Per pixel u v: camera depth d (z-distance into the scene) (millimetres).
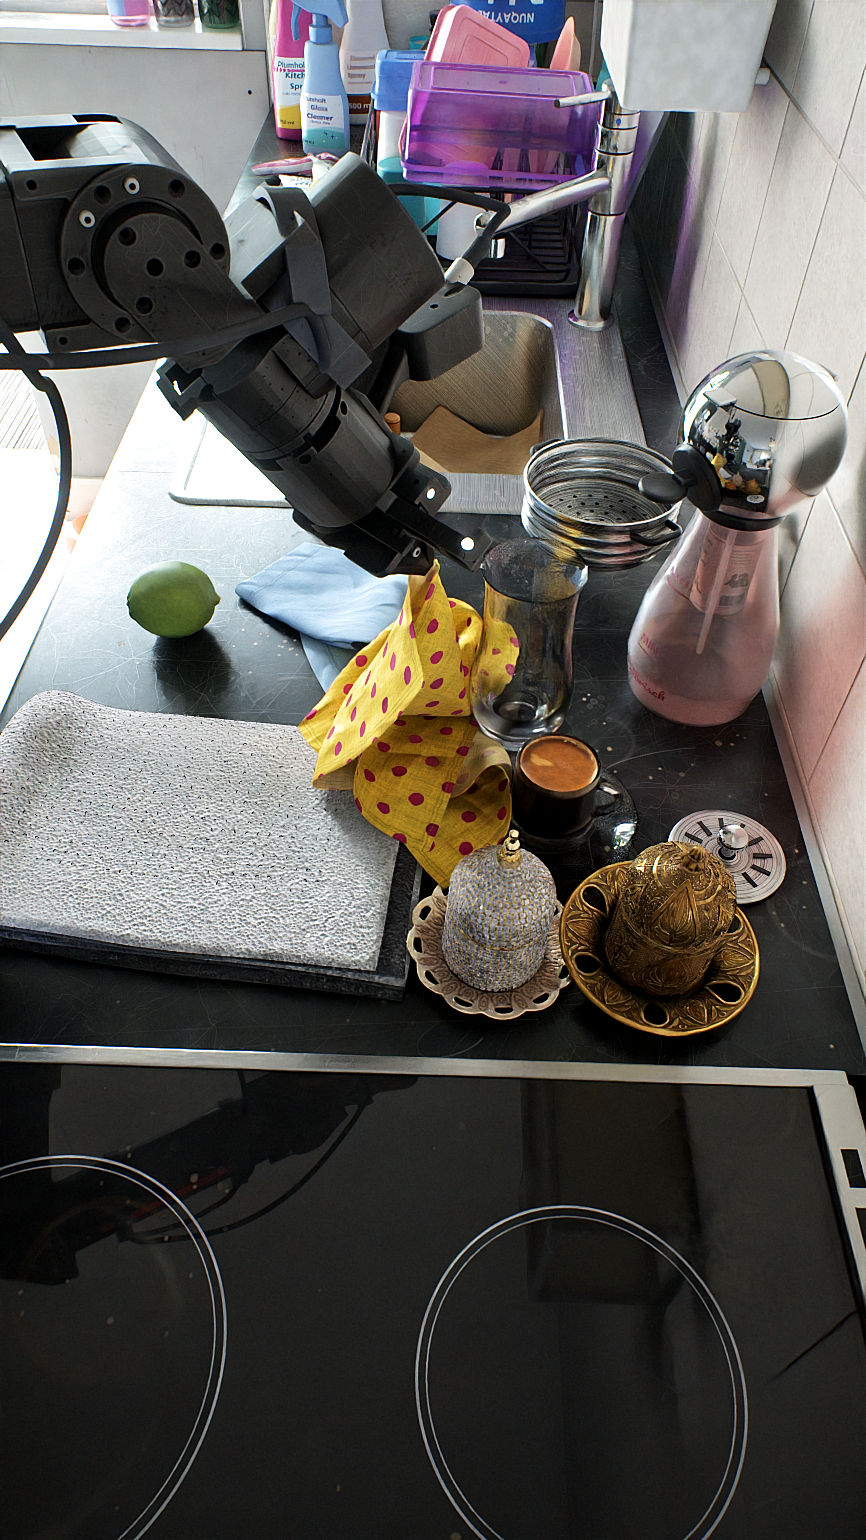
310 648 823
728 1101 558
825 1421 457
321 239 389
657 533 803
